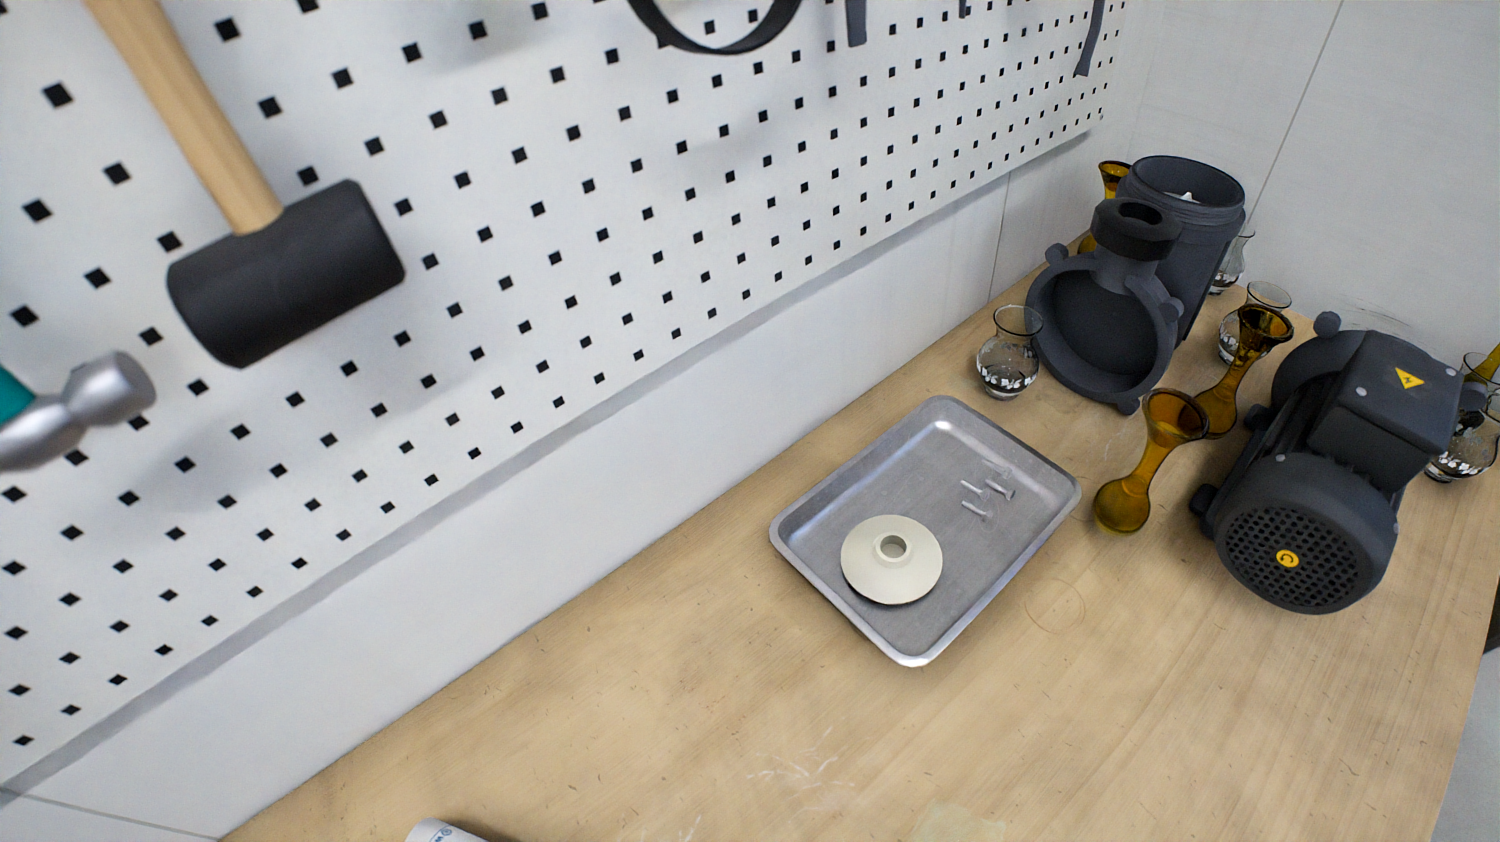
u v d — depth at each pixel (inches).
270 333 9.30
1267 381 29.47
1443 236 26.36
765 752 20.22
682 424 24.21
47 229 8.15
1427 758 16.27
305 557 15.03
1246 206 34.78
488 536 20.54
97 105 7.84
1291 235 33.31
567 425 20.34
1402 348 17.14
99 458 10.39
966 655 21.85
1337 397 16.39
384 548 17.80
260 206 8.80
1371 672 18.63
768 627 23.58
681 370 22.54
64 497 10.20
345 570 17.18
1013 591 23.39
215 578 13.46
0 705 10.88
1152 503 25.29
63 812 13.98
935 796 18.54
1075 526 25.05
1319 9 25.88
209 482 12.29
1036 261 38.45
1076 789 17.99
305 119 10.15
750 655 22.84
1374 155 27.35
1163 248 22.76
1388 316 30.63
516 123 13.03
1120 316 27.79
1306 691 18.69
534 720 21.60
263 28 8.89
